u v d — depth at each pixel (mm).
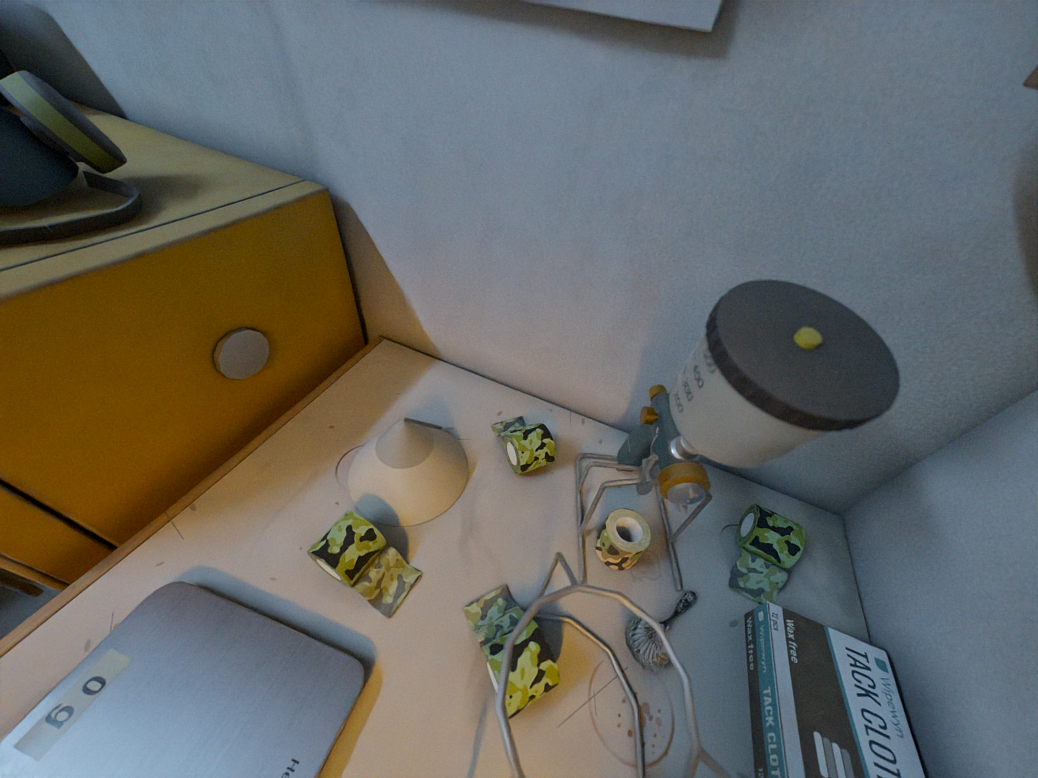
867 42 274
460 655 369
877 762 320
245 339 463
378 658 360
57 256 333
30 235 337
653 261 420
